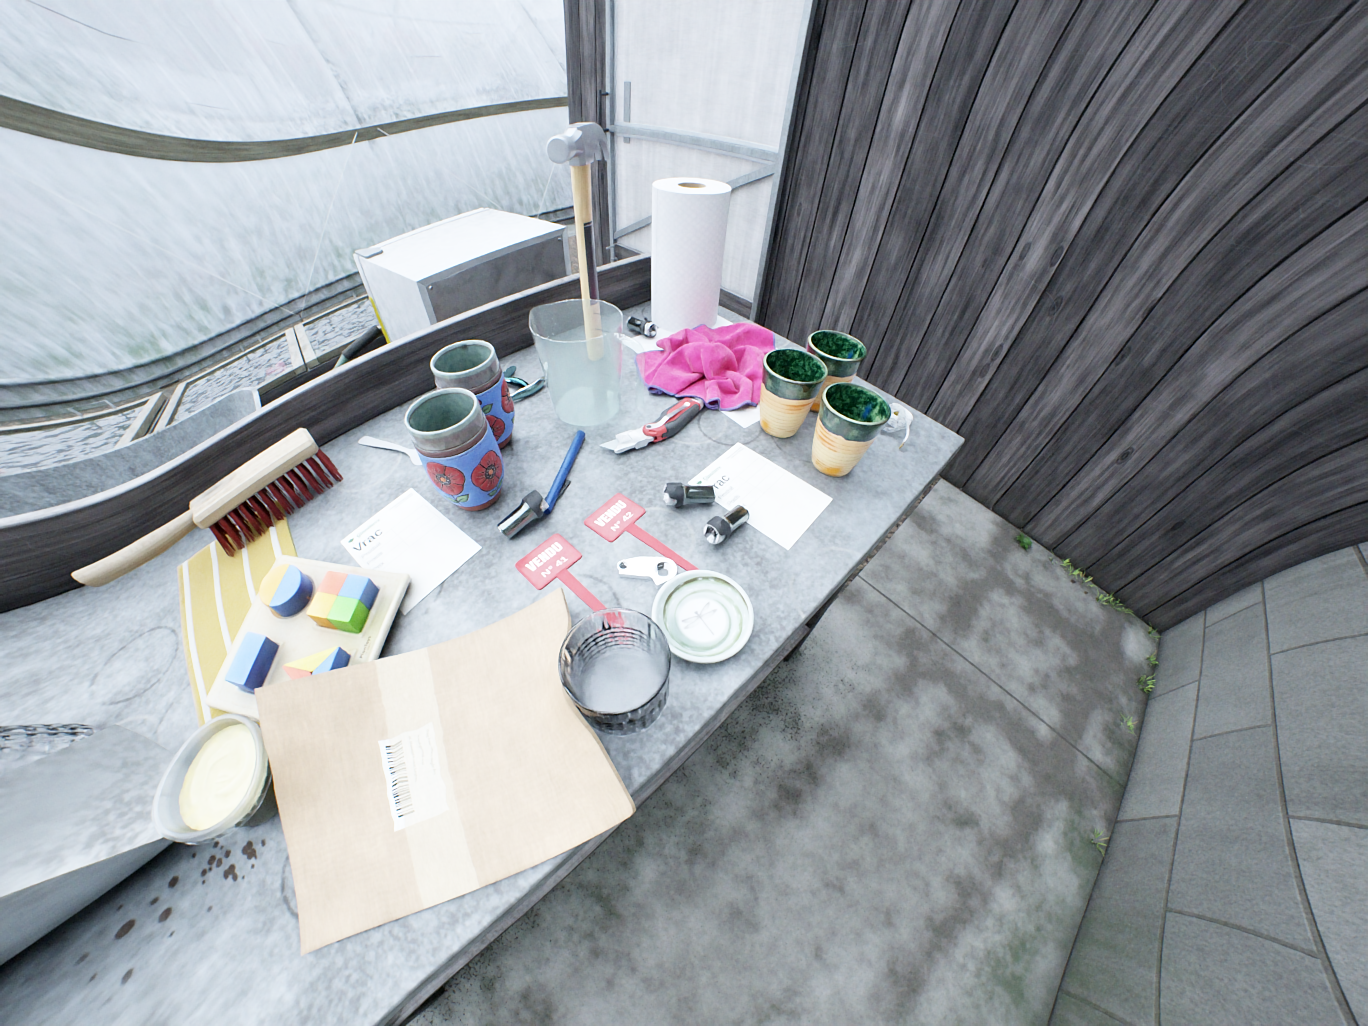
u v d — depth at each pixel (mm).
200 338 2087
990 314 1343
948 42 937
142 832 258
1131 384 1130
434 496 495
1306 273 763
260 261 2190
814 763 1126
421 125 2577
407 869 273
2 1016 216
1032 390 1378
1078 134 881
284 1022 211
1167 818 877
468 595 422
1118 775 1105
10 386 1713
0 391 1720
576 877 929
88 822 251
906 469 576
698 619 415
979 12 865
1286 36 678
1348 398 808
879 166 1299
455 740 336
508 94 2934
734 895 929
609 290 743
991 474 1664
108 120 1778
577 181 469
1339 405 820
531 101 3000
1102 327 1111
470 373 439
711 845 994
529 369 661
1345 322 765
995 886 940
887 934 881
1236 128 732
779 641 416
